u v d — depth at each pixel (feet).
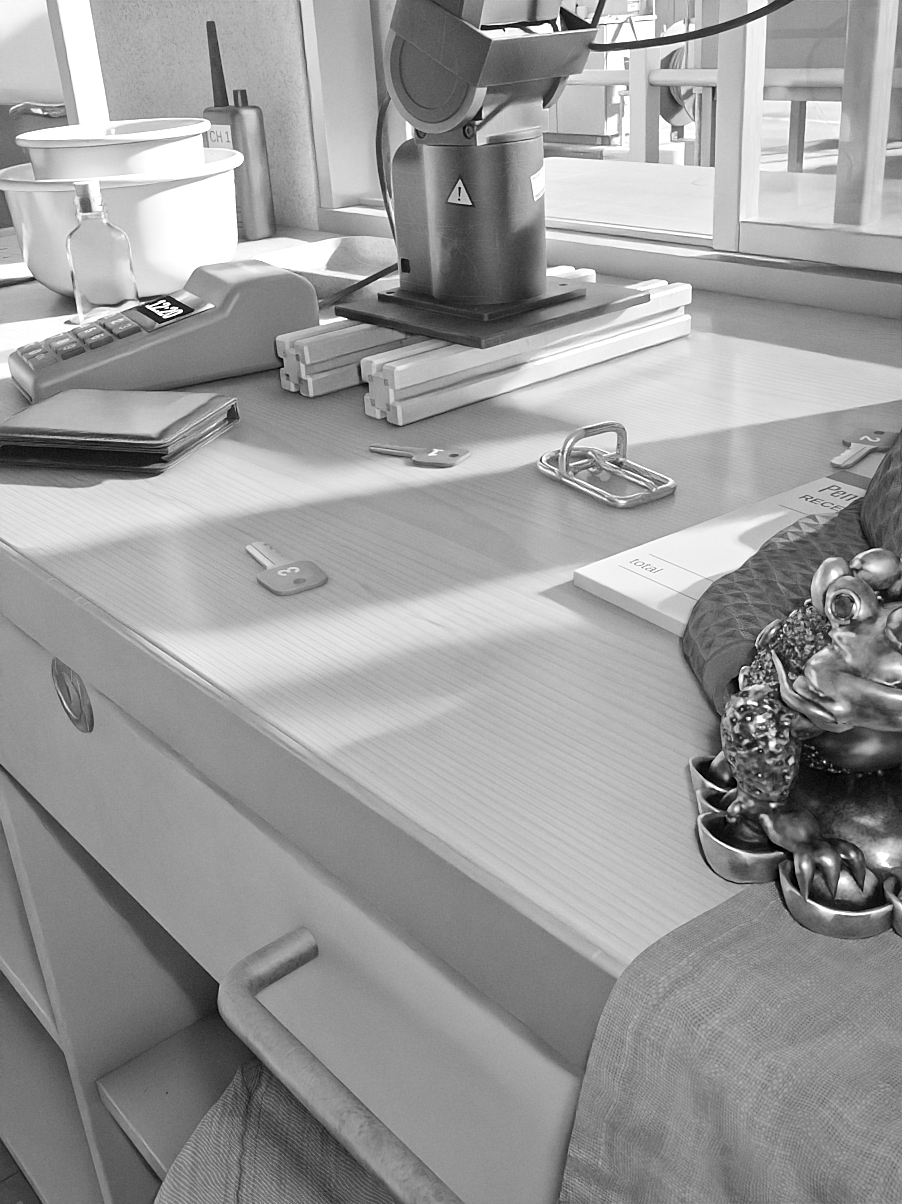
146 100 4.423
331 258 3.268
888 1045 0.786
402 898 1.084
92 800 1.846
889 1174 0.713
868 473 1.707
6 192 2.991
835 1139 0.738
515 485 1.750
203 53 4.042
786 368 2.187
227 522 1.691
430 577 1.489
